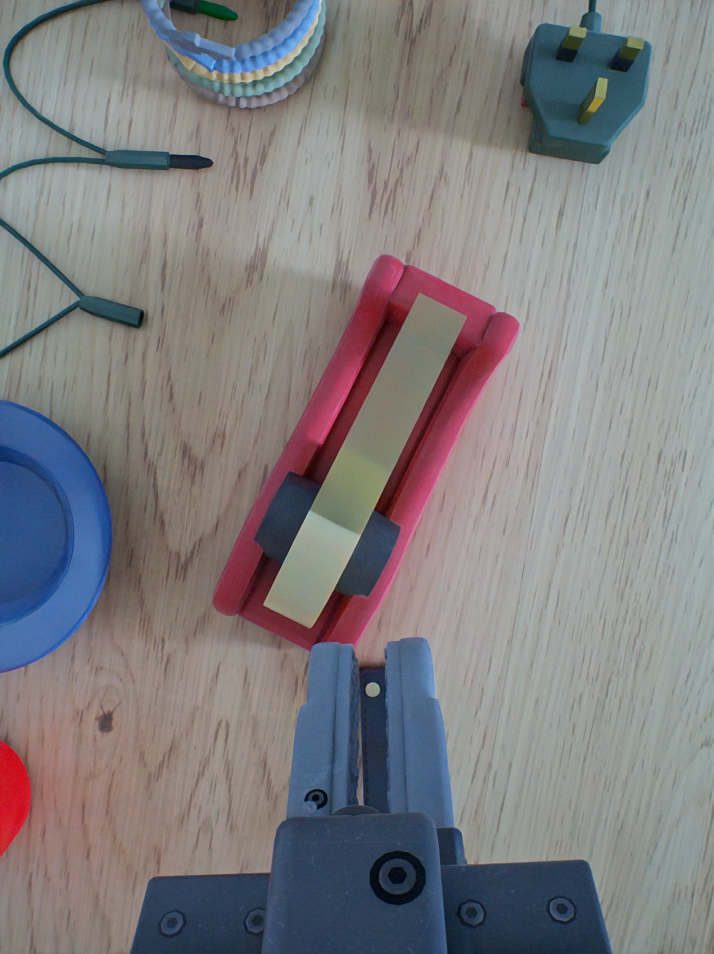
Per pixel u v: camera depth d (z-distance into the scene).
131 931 0.331
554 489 0.335
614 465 0.335
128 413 0.334
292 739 0.333
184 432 0.334
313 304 0.335
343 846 0.120
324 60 0.336
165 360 0.334
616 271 0.336
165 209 0.335
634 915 0.333
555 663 0.334
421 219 0.336
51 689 0.332
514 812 0.333
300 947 0.107
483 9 0.337
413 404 0.313
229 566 0.292
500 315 0.280
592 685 0.334
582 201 0.336
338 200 0.335
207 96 0.329
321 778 0.161
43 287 0.334
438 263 0.335
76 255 0.334
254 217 0.335
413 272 0.280
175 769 0.332
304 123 0.336
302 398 0.334
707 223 0.337
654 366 0.336
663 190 0.337
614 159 0.337
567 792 0.334
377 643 0.334
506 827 0.333
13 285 0.334
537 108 0.312
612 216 0.336
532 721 0.334
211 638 0.333
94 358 0.334
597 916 0.124
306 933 0.109
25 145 0.334
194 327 0.334
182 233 0.335
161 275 0.334
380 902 0.112
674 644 0.335
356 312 0.294
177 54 0.307
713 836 0.334
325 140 0.336
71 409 0.333
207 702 0.333
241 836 0.332
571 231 0.336
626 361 0.336
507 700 0.334
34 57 0.335
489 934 0.123
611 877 0.334
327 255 0.335
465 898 0.129
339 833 0.122
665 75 0.337
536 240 0.336
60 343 0.334
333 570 0.262
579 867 0.131
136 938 0.129
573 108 0.310
